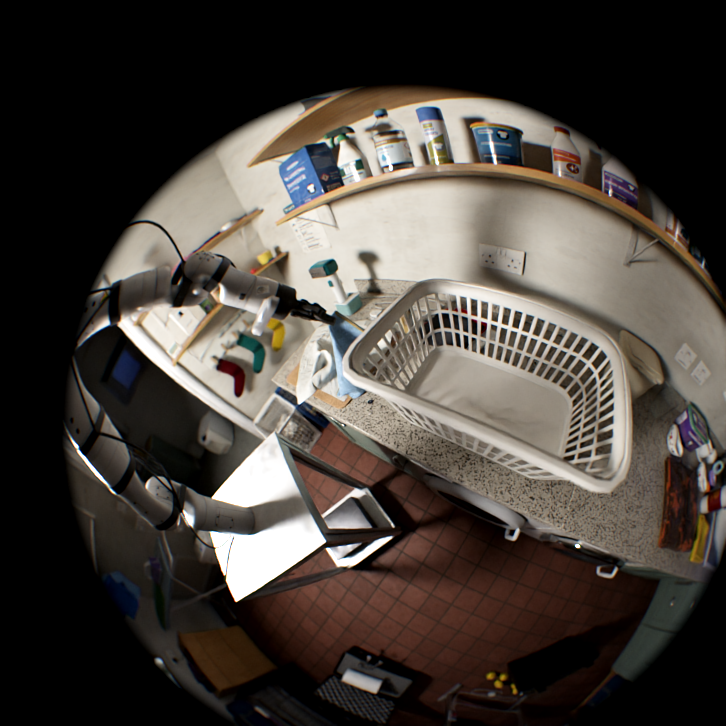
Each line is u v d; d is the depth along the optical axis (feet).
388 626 3.126
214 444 5.712
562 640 1.957
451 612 3.086
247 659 1.948
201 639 1.393
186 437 5.829
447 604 3.188
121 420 2.520
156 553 1.676
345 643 2.977
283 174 0.763
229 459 5.927
